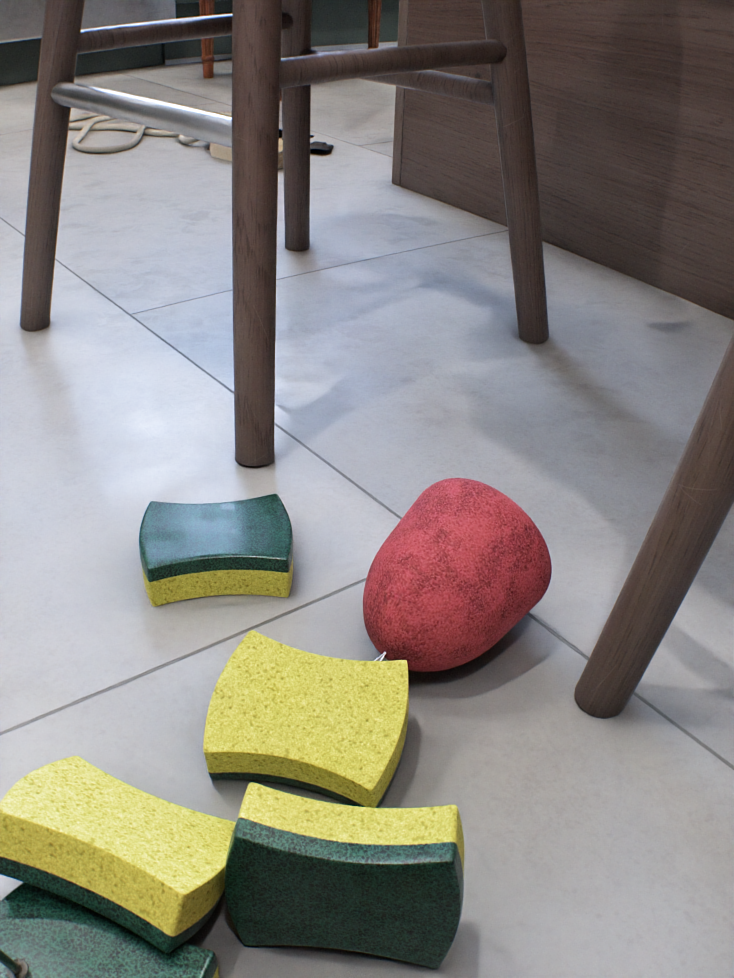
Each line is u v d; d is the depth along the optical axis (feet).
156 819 1.253
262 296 2.110
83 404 2.496
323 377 2.663
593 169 3.430
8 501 2.107
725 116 2.919
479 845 1.392
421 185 4.221
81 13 2.433
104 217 3.864
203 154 4.784
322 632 1.786
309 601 1.859
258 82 1.936
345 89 6.478
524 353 2.844
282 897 1.165
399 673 1.509
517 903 1.307
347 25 8.181
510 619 1.640
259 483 2.203
